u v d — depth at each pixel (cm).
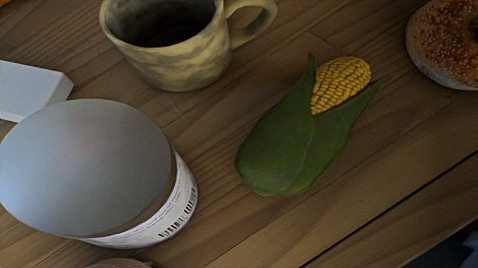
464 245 119.0
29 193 37.5
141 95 51.1
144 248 46.8
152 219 38.4
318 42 48.6
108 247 45.5
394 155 44.2
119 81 52.1
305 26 49.3
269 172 40.7
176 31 51.4
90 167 37.0
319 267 43.0
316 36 48.8
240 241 45.1
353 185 44.3
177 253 46.0
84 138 37.8
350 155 45.0
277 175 40.6
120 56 52.9
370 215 43.3
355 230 43.5
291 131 40.5
